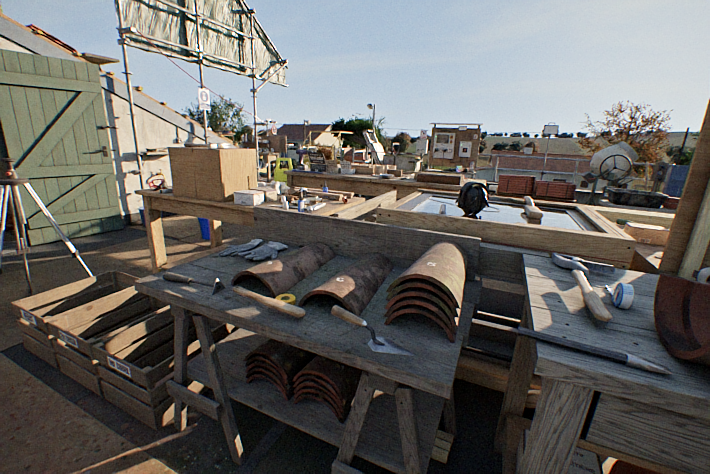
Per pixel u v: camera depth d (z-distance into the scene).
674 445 0.544
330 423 1.066
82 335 1.728
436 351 0.807
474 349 1.539
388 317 0.906
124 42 3.834
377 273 1.183
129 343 1.605
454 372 0.733
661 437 0.550
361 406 0.889
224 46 5.394
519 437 1.139
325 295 1.077
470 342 1.644
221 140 5.639
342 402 1.043
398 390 0.823
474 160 6.454
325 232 1.457
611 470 0.930
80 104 3.544
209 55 5.002
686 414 0.512
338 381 1.053
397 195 3.338
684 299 0.668
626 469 0.972
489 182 6.658
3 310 2.176
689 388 0.516
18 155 3.210
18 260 3.059
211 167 1.843
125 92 4.097
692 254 1.009
